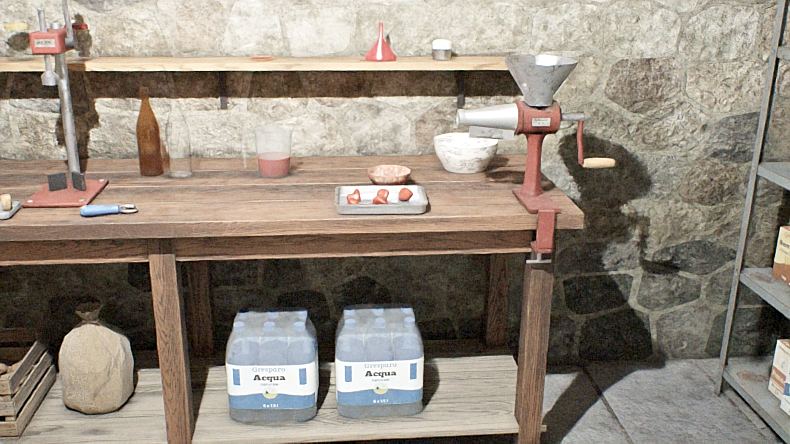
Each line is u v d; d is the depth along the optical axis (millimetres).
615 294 2930
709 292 2965
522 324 2275
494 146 2420
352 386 2330
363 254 2118
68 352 2319
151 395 2486
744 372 2730
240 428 2317
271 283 2781
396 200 2157
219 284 2767
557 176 2753
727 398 2786
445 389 2539
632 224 2837
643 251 2883
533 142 2134
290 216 2027
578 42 2603
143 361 2691
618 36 2608
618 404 2739
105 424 2330
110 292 2740
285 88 2563
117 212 2022
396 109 2622
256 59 2404
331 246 2102
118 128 2552
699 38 2637
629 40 2616
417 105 2620
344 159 2600
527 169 2170
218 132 2587
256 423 2343
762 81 2707
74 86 2493
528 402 2312
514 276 2867
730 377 2709
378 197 2132
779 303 2405
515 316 2923
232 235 2002
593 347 2996
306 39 2517
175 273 2075
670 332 3006
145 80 2510
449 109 2634
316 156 2635
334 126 2618
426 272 2825
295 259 2760
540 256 2132
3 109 2500
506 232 2137
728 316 2708
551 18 2567
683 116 2722
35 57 2435
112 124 2546
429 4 2517
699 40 2639
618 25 2595
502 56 2583
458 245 2136
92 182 2264
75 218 1994
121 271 2719
